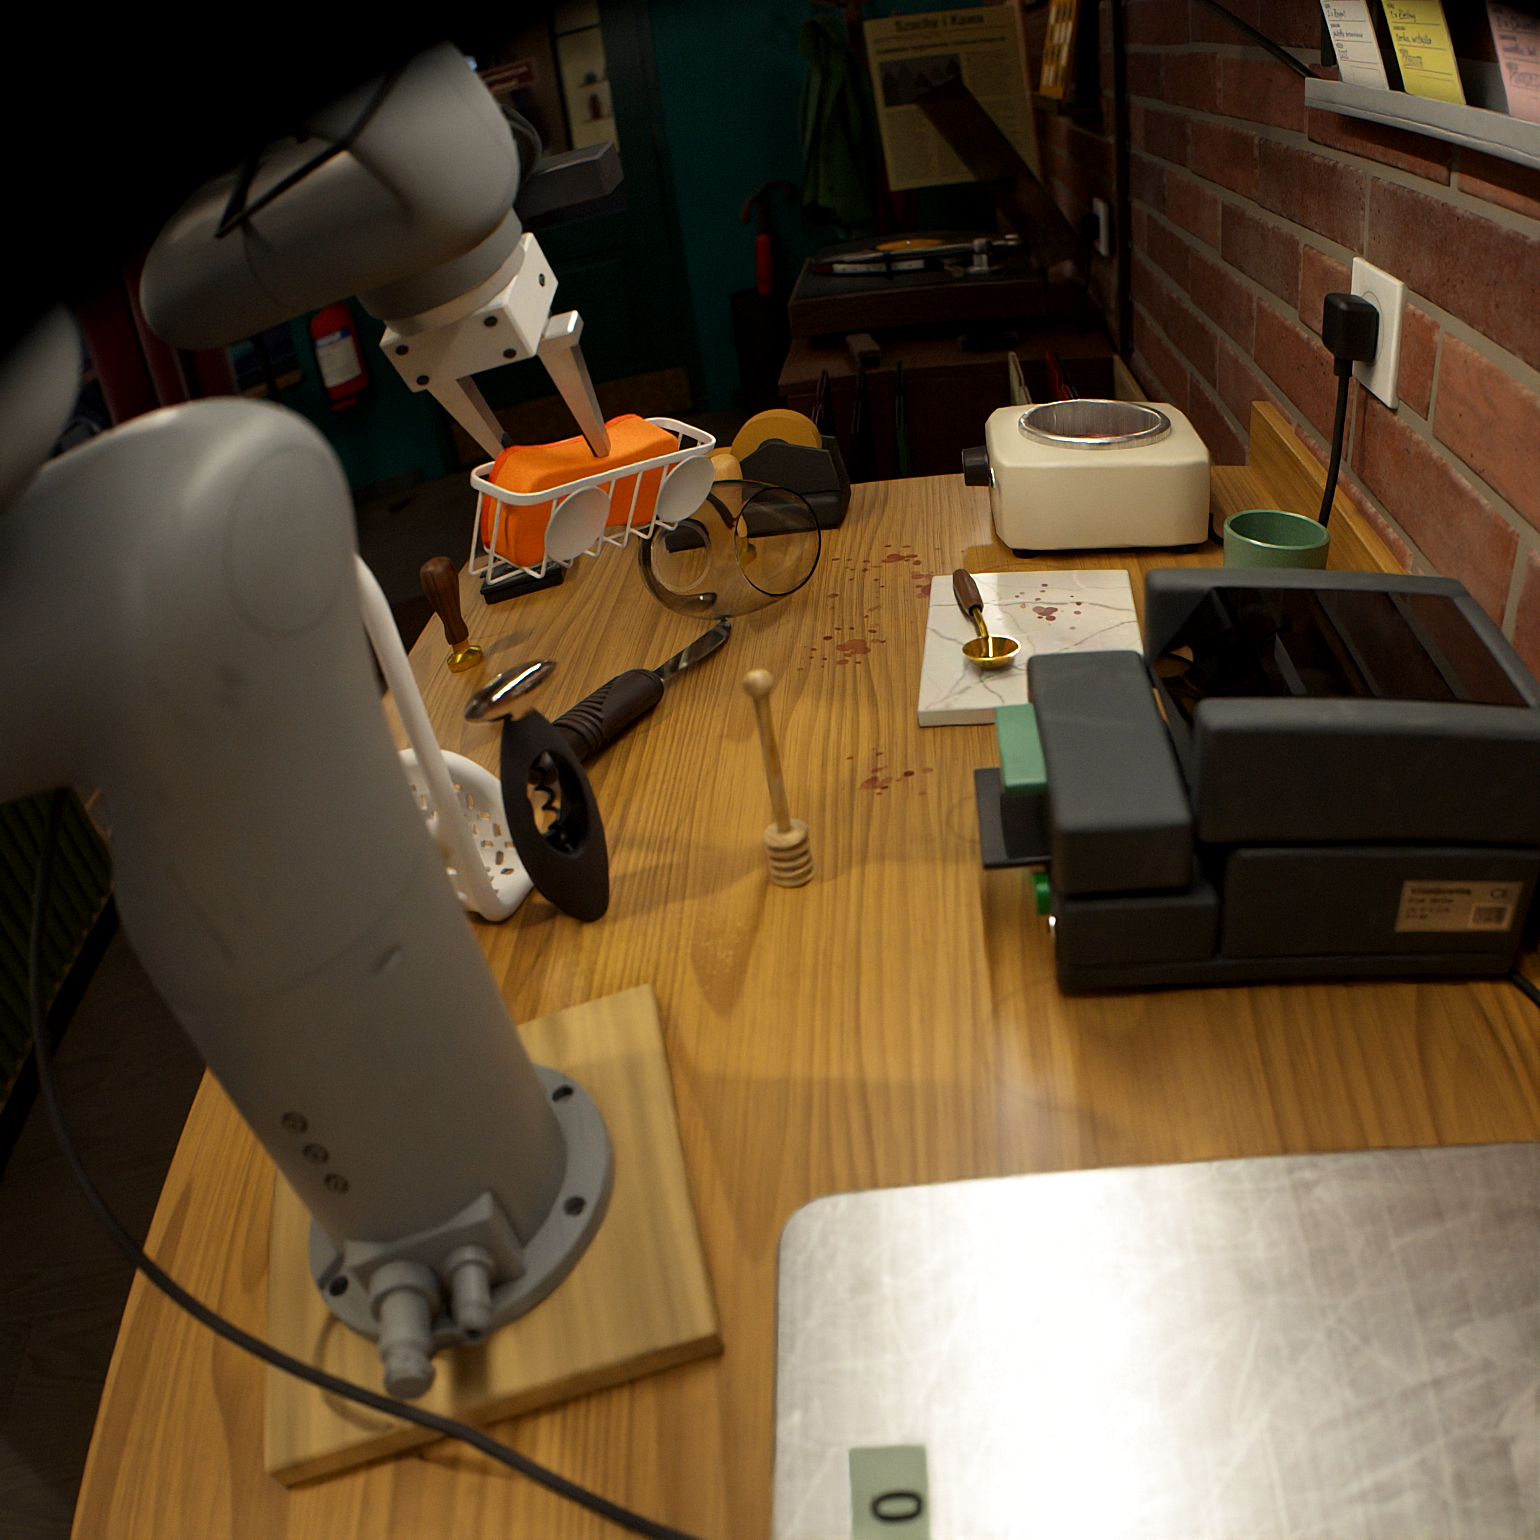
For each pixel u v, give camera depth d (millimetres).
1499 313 390
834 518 749
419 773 538
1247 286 728
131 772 215
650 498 562
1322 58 430
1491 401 429
